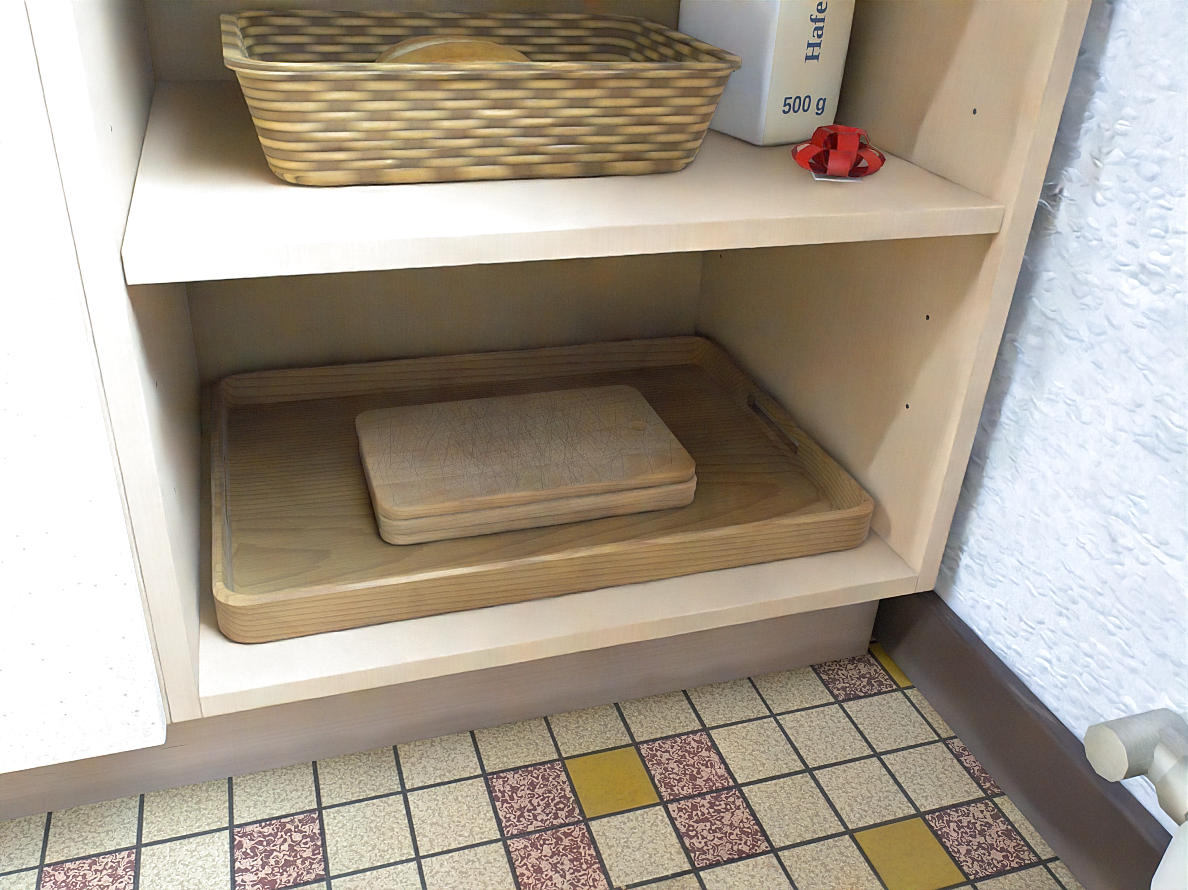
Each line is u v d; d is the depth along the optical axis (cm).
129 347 46.2
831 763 68.9
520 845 61.9
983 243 60.2
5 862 59.2
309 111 51.1
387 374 87.6
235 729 63.6
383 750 68.0
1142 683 57.1
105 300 44.9
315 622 60.9
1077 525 60.4
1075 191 57.7
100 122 43.7
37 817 62.0
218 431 75.6
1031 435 63.3
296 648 60.5
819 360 79.4
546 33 70.2
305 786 65.0
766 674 76.2
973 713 69.2
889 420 71.3
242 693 57.5
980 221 57.8
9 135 39.0
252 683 57.8
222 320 86.8
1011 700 65.4
